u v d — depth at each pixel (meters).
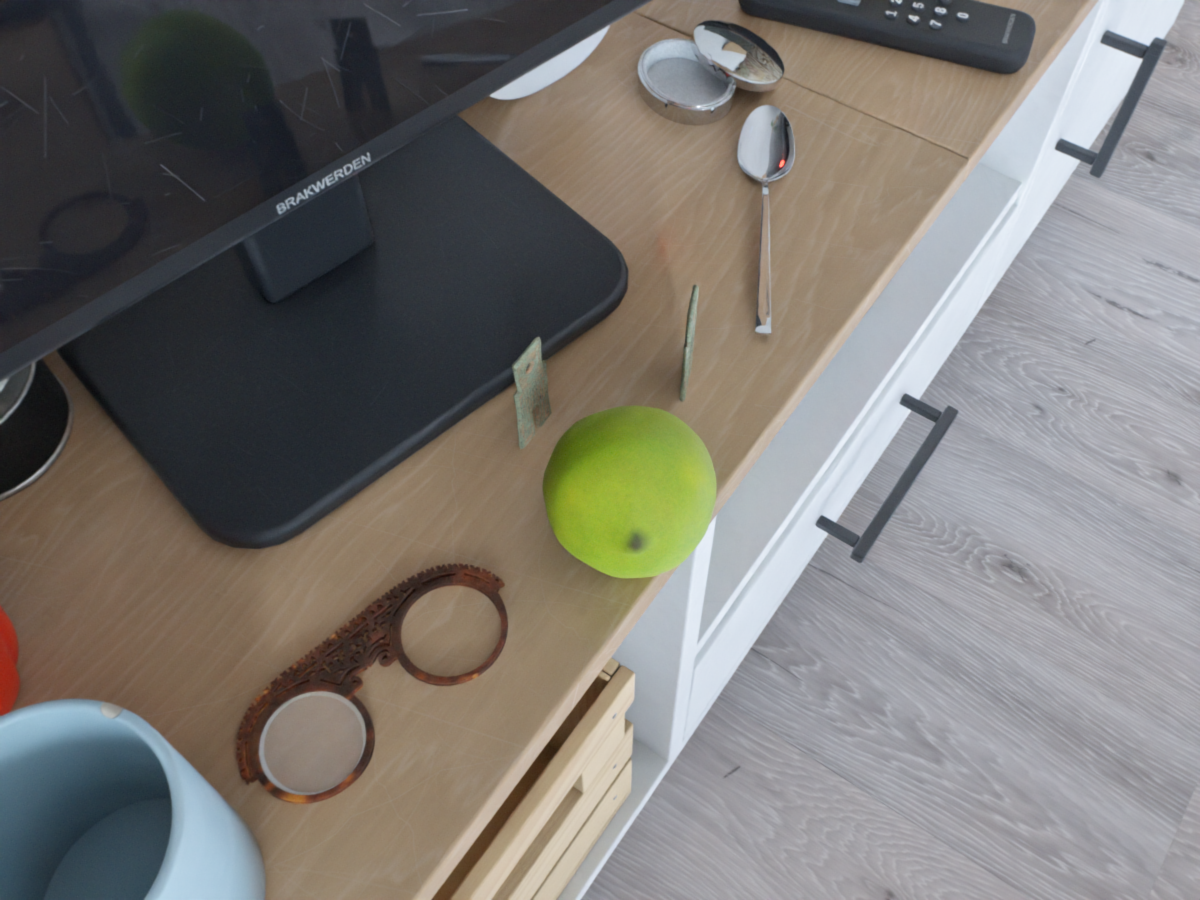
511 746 0.425
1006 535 1.060
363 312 0.519
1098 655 0.997
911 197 0.574
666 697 0.691
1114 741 0.956
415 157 0.572
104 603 0.457
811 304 0.537
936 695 0.978
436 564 0.466
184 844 0.317
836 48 0.635
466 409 0.495
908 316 0.802
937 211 0.582
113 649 0.447
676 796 0.933
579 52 0.619
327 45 0.409
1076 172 1.310
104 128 0.370
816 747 0.954
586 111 0.609
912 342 0.798
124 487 0.486
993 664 0.993
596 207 0.571
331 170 0.451
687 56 0.627
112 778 0.387
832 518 0.879
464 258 0.536
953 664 0.993
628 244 0.558
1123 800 0.930
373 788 0.417
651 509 0.412
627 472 0.411
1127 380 1.153
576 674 0.440
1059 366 1.163
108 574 0.464
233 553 0.469
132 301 0.425
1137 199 1.287
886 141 0.595
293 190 0.444
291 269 0.512
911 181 0.580
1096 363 1.165
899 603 1.024
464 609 0.455
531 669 0.442
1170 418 1.128
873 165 0.586
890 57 0.631
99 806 0.399
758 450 0.505
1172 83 1.390
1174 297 1.211
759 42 0.623
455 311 0.519
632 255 0.554
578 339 0.527
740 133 0.599
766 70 0.606
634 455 0.413
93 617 0.454
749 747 0.955
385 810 0.413
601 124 0.603
